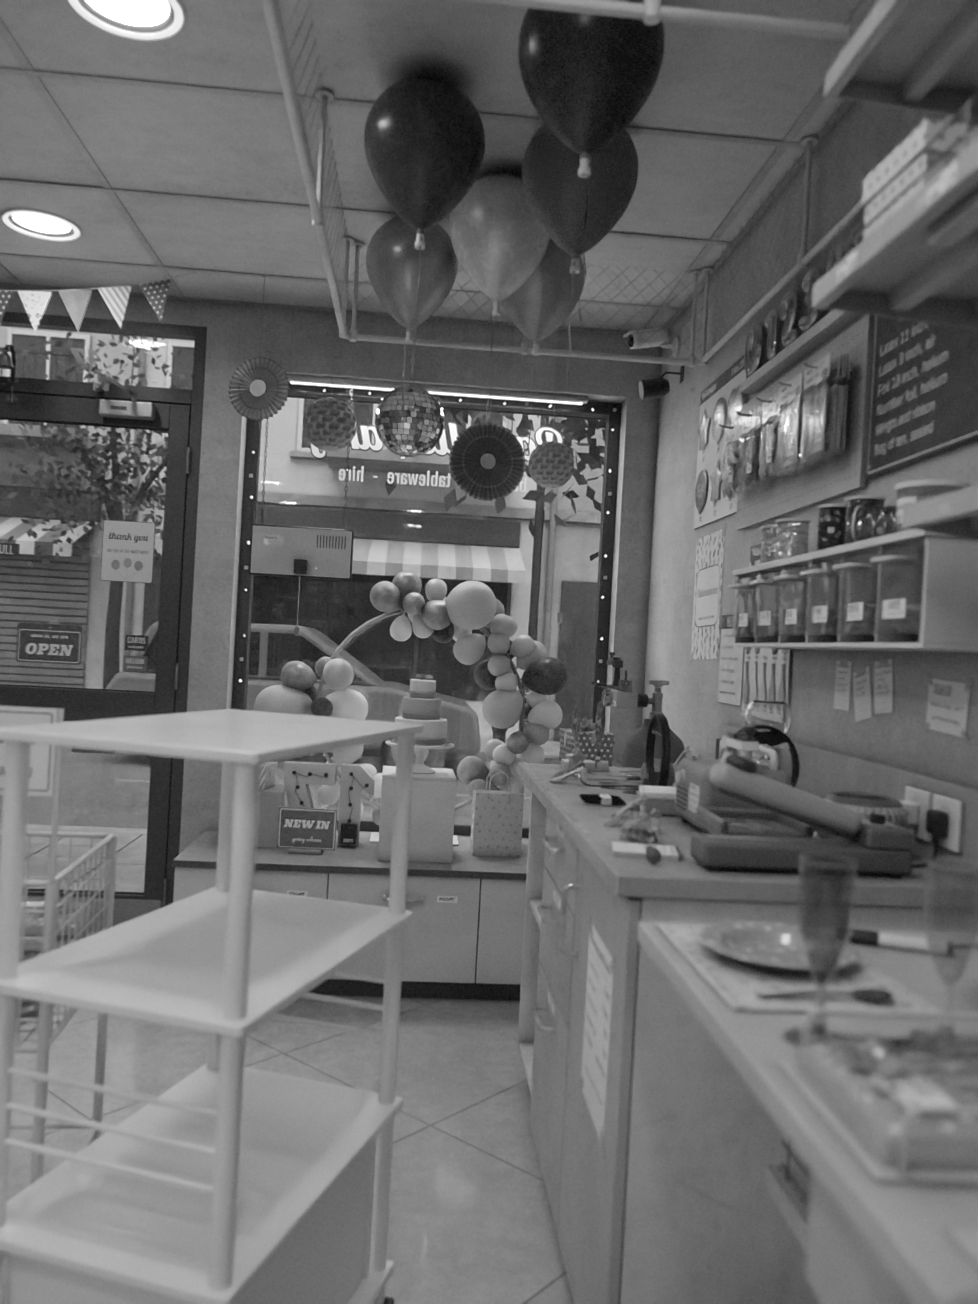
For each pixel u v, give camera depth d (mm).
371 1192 1748
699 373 3404
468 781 3852
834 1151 718
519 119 2397
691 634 3329
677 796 1959
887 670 1940
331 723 1705
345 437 3703
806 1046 850
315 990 3426
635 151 2311
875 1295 648
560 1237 1893
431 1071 2862
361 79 2270
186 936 1574
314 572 3906
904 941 1239
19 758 1339
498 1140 2482
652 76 1847
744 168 2583
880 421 2000
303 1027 3134
